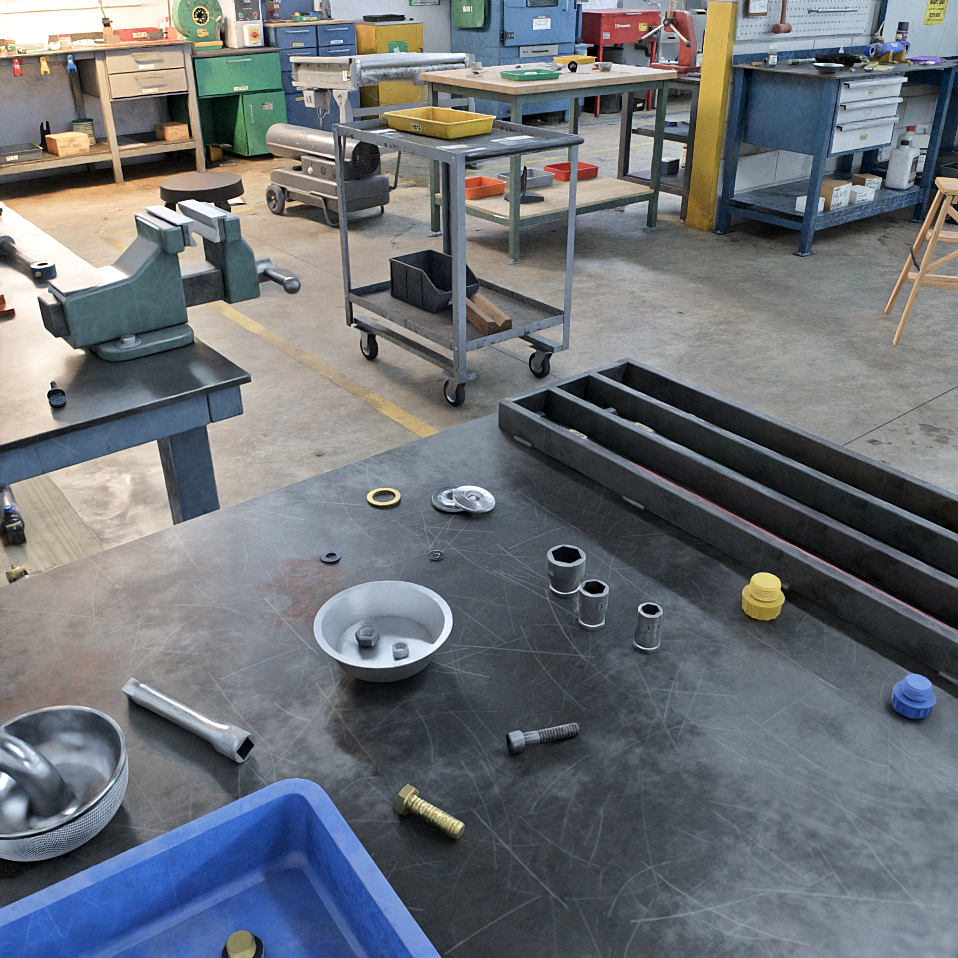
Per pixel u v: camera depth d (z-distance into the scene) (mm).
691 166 5281
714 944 535
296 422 3162
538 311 3416
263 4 7187
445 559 880
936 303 4237
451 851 594
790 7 4955
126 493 2752
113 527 2589
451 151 2928
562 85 4441
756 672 741
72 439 1152
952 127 6297
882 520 897
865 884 569
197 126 6614
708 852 592
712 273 4610
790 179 5614
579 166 5582
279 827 572
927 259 3612
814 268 4693
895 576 824
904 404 3283
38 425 1130
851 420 3170
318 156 5366
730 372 3529
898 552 824
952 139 6354
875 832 603
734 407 1090
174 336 1339
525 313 3397
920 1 5596
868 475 974
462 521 938
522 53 8011
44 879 572
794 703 709
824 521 870
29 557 2139
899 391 3381
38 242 1855
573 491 989
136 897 528
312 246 5039
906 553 885
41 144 6386
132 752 667
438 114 3394
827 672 740
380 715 701
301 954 526
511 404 1093
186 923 543
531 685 729
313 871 573
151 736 681
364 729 688
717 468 958
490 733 684
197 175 4681
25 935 494
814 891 565
